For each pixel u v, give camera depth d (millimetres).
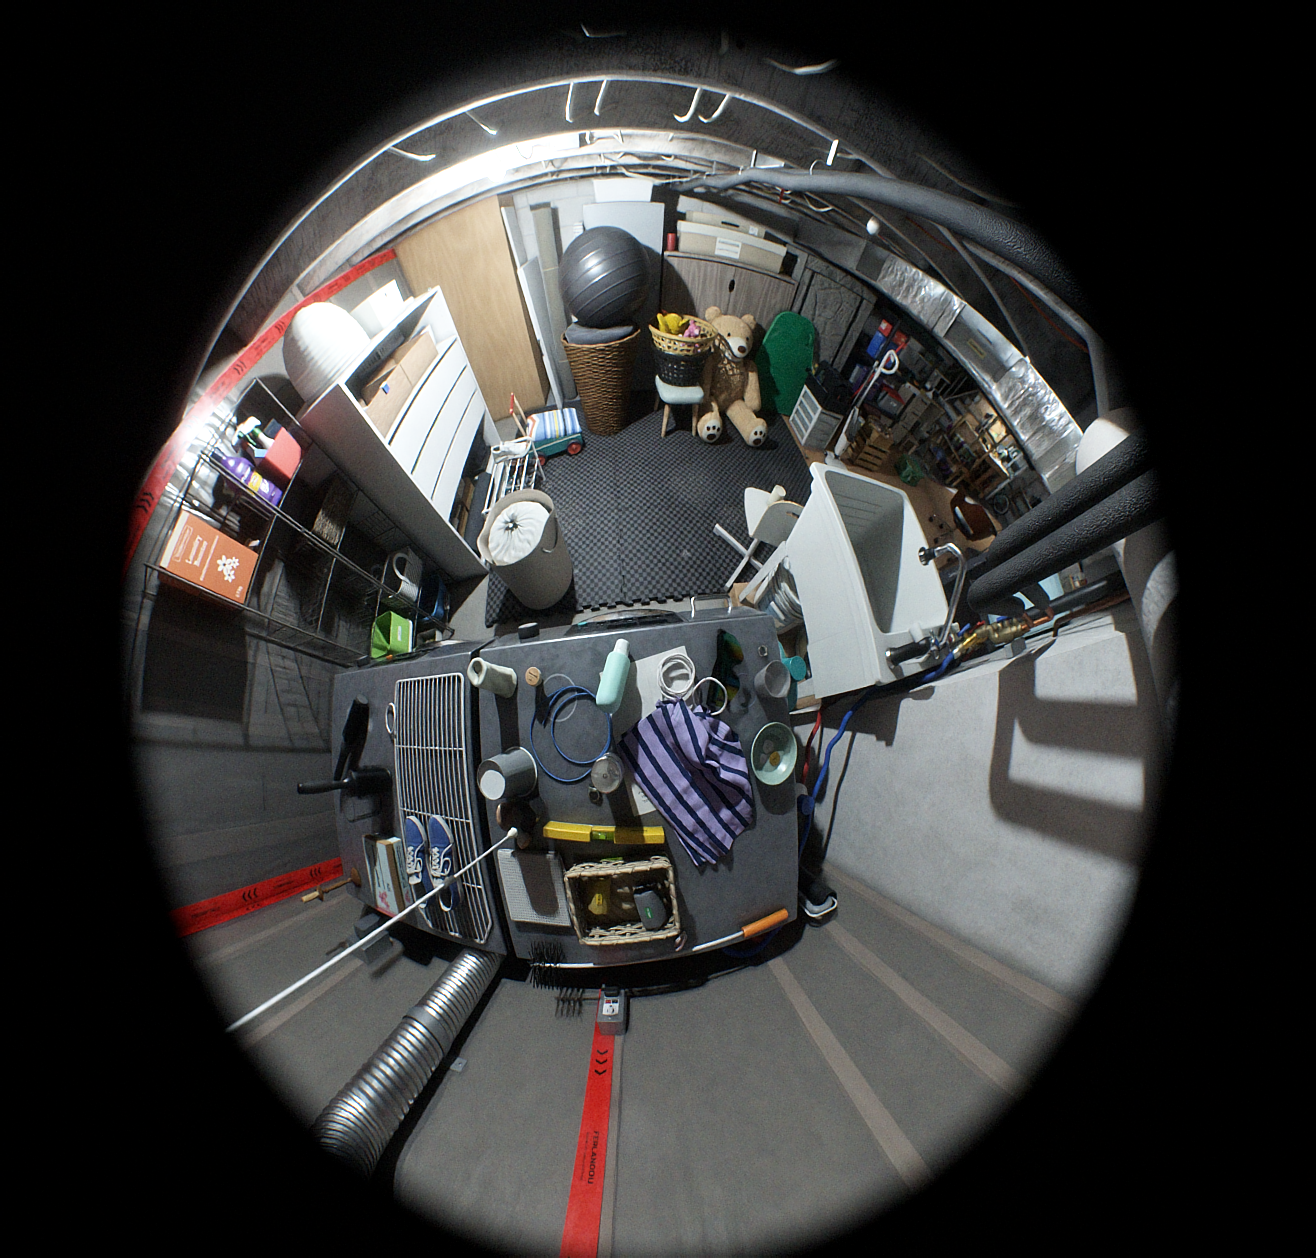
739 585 1420
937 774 346
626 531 1686
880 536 787
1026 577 98
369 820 403
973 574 855
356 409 396
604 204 579
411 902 364
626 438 1893
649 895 388
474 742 494
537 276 1035
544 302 1256
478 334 1177
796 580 858
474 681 401
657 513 1727
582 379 1395
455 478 1132
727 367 1571
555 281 1006
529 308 1080
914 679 514
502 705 501
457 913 375
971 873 202
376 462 611
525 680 514
